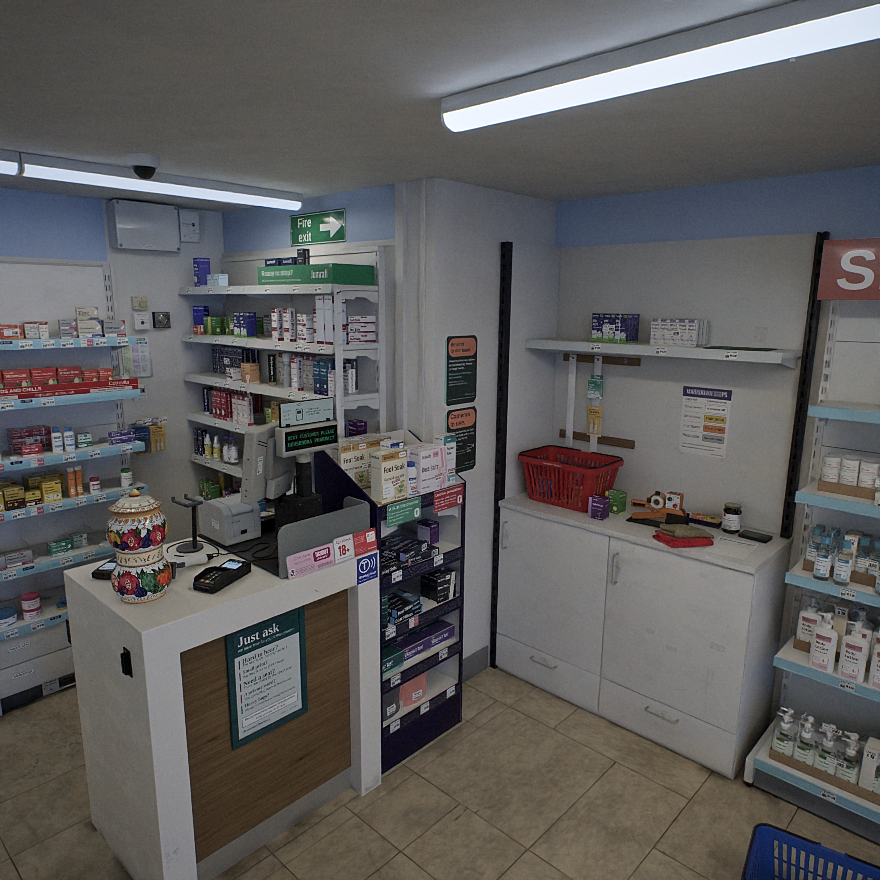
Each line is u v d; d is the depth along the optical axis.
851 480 2.348
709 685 2.599
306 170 2.535
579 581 2.949
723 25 1.169
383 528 2.471
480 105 1.550
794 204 2.552
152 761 1.854
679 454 2.996
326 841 2.297
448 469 2.705
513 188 2.892
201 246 3.689
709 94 1.581
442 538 2.867
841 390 2.490
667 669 2.714
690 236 2.839
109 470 3.478
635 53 1.282
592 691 2.987
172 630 1.835
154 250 3.399
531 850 2.266
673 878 2.160
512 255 2.998
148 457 3.647
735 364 2.773
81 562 3.444
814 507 2.612
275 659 2.179
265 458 2.284
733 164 2.362
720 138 1.996
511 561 3.204
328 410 2.371
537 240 3.184
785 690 2.786
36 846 2.265
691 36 1.208
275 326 3.065
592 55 1.339
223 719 2.071
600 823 2.387
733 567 2.455
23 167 2.271
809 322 2.535
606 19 1.170
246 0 1.108
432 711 2.799
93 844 2.276
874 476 2.303
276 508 2.402
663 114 1.750
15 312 3.062
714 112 1.728
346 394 2.904
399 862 2.213
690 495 2.989
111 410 3.441
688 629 2.626
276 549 2.347
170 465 3.746
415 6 1.125
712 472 2.905
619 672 2.875
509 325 3.057
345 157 2.302
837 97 1.595
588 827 2.368
